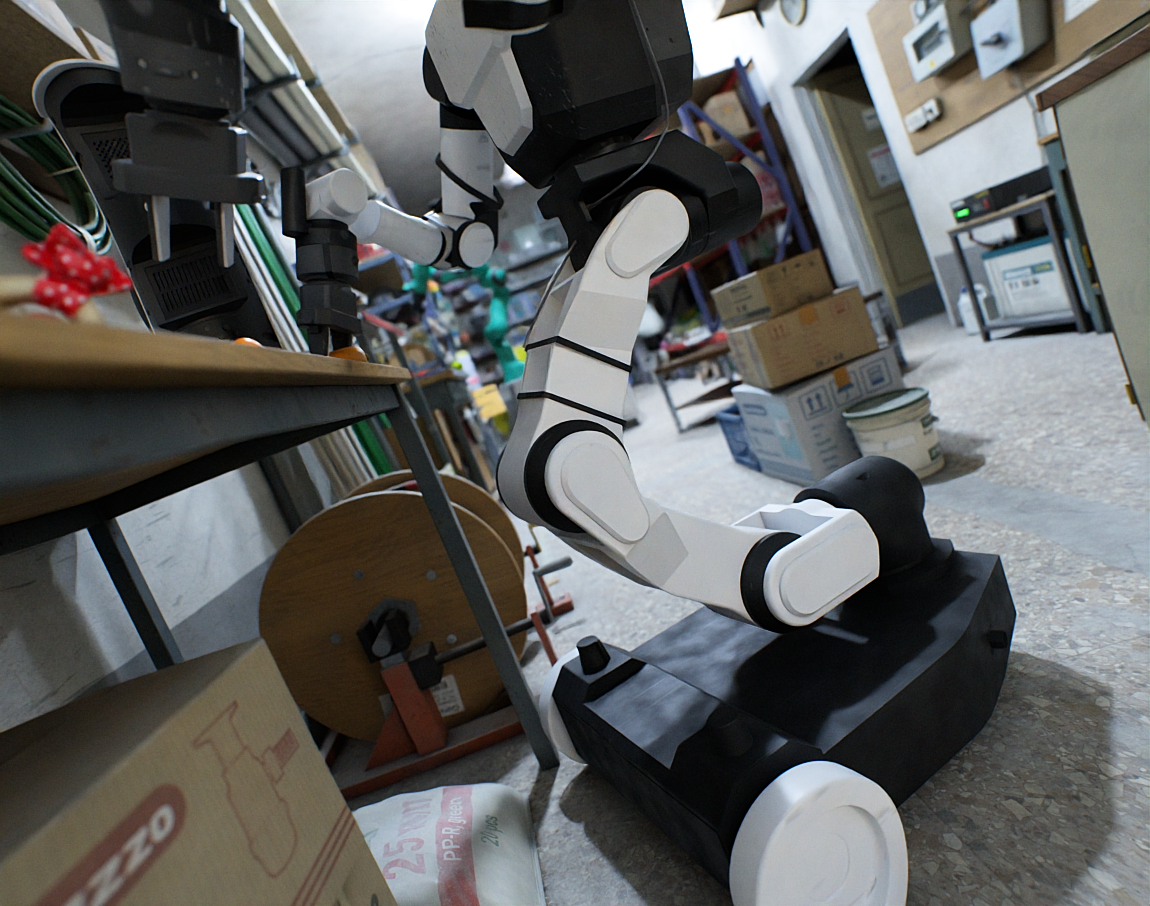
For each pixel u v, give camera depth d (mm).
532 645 1747
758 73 5162
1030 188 2936
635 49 804
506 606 1435
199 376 394
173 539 1387
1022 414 2035
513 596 1435
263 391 532
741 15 4940
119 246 748
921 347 3851
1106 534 1214
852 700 784
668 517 813
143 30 488
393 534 1403
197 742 440
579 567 2238
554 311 907
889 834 663
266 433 515
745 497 2308
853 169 4779
